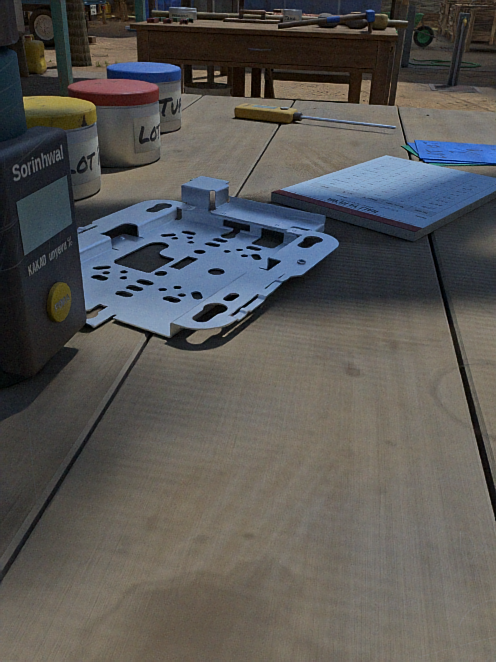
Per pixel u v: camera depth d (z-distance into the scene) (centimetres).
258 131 86.5
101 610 20.5
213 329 37.2
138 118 66.3
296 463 27.1
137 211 51.9
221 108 101.1
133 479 25.9
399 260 47.3
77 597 20.9
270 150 76.8
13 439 28.0
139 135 67.1
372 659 19.3
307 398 31.3
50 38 960.7
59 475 26.3
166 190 61.4
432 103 604.1
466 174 66.1
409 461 27.4
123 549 22.8
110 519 24.0
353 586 21.6
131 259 46.2
